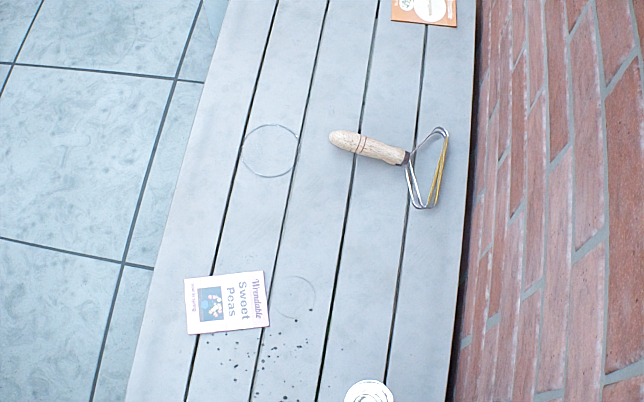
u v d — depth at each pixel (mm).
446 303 924
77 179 1824
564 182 551
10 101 1936
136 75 1965
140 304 1680
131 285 1700
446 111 1049
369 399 845
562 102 590
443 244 959
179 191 995
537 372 542
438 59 1090
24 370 1599
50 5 2090
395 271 943
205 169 1009
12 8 2095
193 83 1949
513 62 837
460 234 965
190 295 925
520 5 825
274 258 952
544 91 664
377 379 881
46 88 1952
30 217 1777
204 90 1066
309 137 1030
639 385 332
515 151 762
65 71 1976
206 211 981
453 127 1037
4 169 1838
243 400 870
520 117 757
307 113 1047
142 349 897
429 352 896
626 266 386
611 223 424
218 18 1860
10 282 1698
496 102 931
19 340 1632
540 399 517
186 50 2000
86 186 1815
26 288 1691
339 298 928
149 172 1833
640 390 329
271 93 1063
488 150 946
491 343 728
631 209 392
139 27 2039
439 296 928
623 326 373
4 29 2057
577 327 457
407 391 874
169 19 2050
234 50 1098
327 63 1086
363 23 1120
